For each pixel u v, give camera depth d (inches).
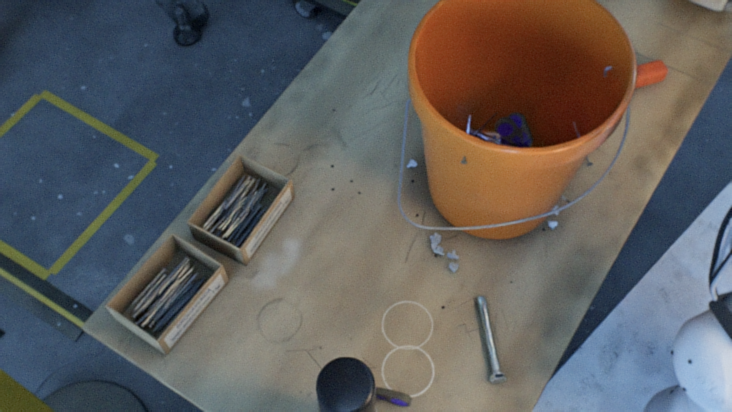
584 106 41.92
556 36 41.23
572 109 43.11
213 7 93.79
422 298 43.17
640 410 44.69
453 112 45.80
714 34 51.39
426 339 42.04
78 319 74.87
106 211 80.85
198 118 86.18
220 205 46.17
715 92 85.97
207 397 40.86
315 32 91.62
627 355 46.20
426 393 40.66
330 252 44.66
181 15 86.88
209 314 43.05
